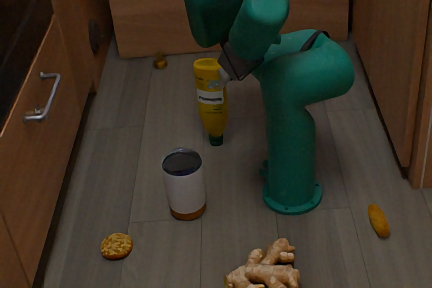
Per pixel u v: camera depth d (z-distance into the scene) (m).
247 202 1.306
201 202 1.263
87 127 1.576
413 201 1.266
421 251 1.160
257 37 1.010
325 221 1.243
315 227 1.232
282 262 1.148
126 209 1.322
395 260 1.149
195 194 1.237
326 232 1.219
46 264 1.217
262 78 1.128
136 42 1.807
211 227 1.258
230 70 1.156
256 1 0.971
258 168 1.391
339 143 1.436
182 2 1.736
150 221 1.287
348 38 1.821
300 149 1.187
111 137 1.533
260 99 1.608
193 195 1.235
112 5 1.740
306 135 1.176
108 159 1.464
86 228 1.287
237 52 1.080
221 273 1.160
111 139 1.526
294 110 1.133
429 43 1.109
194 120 1.560
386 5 1.326
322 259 1.166
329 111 1.539
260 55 1.080
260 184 1.348
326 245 1.192
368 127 1.474
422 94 1.174
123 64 1.815
